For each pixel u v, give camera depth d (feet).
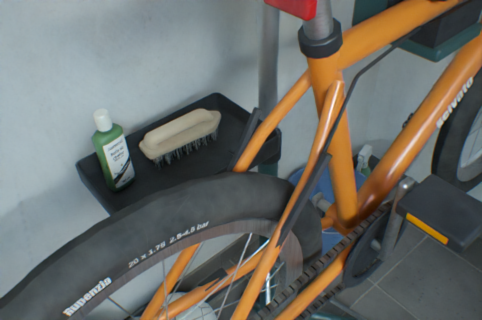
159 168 2.452
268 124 1.472
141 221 1.111
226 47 3.484
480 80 2.247
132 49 2.945
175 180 2.393
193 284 4.910
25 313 0.996
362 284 4.839
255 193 1.346
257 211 1.379
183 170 2.447
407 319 4.523
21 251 3.191
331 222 2.148
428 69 4.734
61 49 2.632
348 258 1.956
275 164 2.997
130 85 3.079
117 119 3.153
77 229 3.433
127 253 1.083
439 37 1.514
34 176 2.949
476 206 1.621
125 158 2.276
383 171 2.083
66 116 2.878
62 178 3.102
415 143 2.060
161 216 1.132
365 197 2.094
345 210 1.954
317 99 1.419
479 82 2.251
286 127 4.595
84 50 2.729
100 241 1.064
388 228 1.892
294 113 4.561
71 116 2.902
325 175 5.091
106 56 2.847
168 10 2.973
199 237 1.293
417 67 4.828
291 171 5.119
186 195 1.195
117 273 1.088
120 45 2.872
